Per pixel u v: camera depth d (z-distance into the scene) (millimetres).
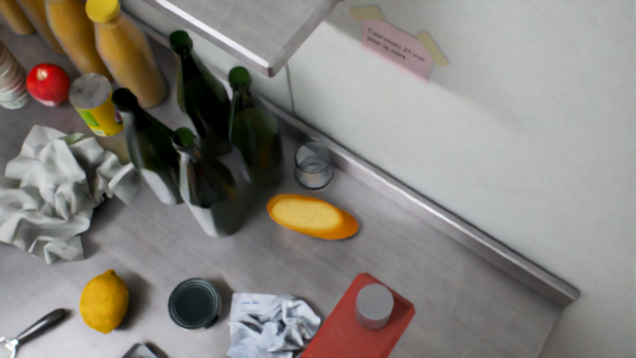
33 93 1134
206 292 1000
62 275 1050
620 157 651
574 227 820
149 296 1030
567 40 568
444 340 985
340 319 553
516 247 976
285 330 944
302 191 1103
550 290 976
